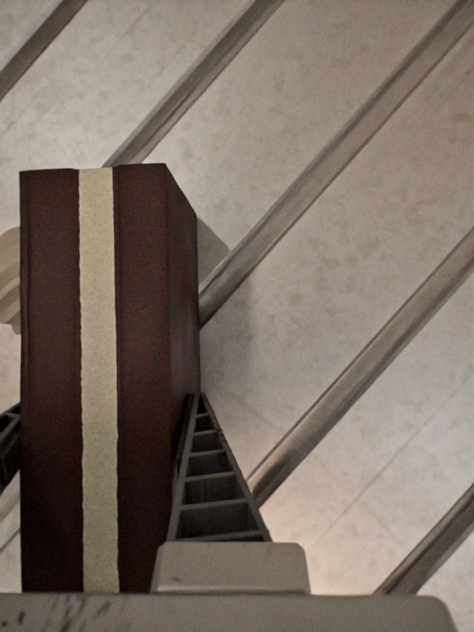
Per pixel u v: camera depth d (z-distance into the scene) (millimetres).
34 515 124
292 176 175
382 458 169
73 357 125
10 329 181
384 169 173
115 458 123
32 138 184
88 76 183
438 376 168
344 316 172
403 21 175
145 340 123
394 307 171
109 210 126
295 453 183
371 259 172
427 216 171
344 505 169
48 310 126
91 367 124
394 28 175
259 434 172
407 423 168
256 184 176
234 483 108
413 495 167
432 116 173
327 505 169
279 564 80
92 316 125
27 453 125
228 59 191
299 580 77
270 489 172
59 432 124
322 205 174
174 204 135
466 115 172
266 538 89
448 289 174
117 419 123
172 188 132
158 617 63
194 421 129
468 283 169
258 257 187
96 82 183
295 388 172
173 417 125
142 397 123
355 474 169
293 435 183
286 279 174
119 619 63
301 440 183
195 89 192
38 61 185
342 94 175
